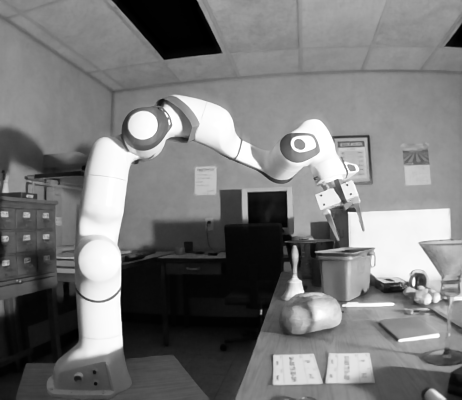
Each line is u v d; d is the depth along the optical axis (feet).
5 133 7.700
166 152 12.581
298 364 1.913
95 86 11.839
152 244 12.481
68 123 10.322
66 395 2.595
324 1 7.616
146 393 2.798
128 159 3.076
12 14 7.181
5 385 6.435
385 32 8.872
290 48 10.117
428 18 7.875
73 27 8.289
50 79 9.373
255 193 10.173
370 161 11.351
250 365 1.939
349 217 4.234
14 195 6.605
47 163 8.792
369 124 11.472
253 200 10.172
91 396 2.632
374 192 11.334
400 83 11.353
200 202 12.276
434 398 1.227
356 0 7.474
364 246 4.195
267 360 2.006
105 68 11.010
